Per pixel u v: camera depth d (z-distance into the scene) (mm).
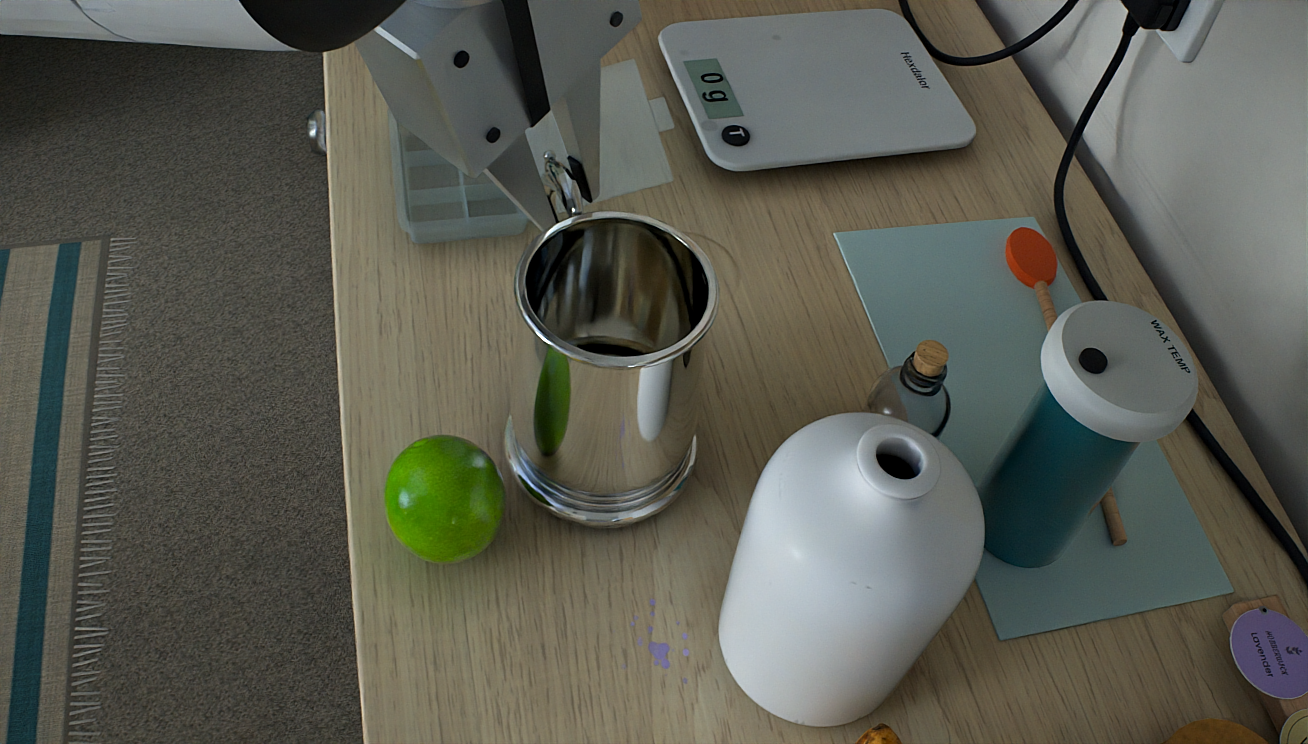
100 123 1820
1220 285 659
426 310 626
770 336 637
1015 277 681
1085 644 538
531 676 505
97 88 1872
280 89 1903
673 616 529
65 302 1586
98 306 1588
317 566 1380
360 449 569
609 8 425
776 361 627
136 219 1697
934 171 735
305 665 1302
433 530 493
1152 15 642
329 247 1695
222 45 241
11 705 1232
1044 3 805
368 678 498
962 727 508
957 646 532
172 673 1280
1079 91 778
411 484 493
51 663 1268
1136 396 453
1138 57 707
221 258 1664
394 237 657
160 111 1848
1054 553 549
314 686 1288
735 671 507
